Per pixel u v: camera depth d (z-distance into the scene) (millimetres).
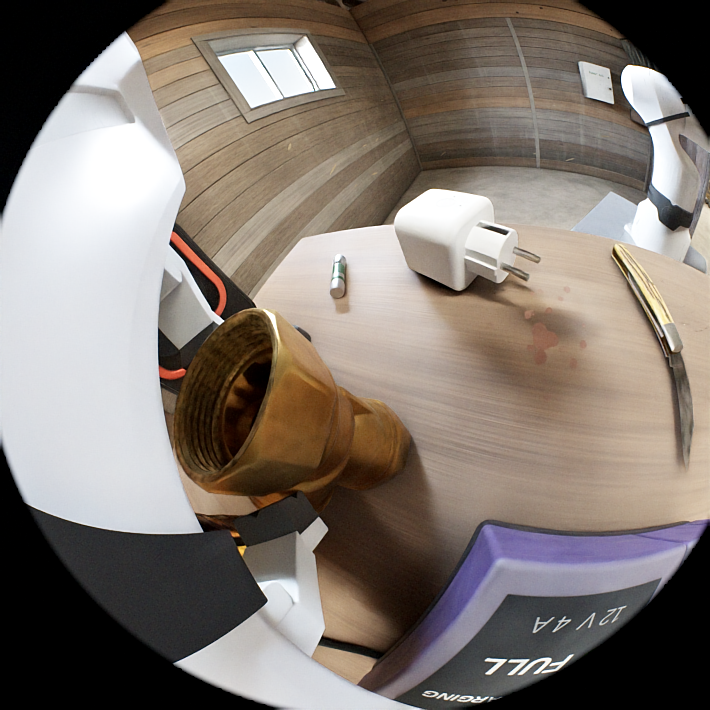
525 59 642
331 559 78
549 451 75
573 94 677
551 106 1001
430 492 88
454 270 127
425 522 80
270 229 1066
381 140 1751
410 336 146
